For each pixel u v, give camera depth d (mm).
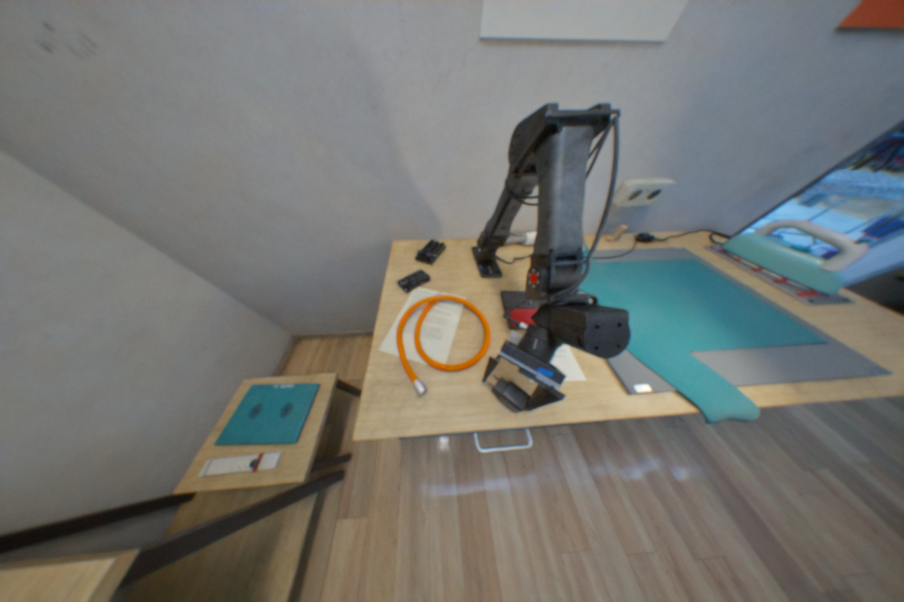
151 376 687
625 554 761
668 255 678
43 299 505
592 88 446
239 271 836
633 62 418
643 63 420
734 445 998
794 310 519
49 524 472
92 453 564
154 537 674
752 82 456
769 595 700
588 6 355
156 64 377
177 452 744
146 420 670
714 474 921
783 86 466
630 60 415
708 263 647
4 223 464
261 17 344
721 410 350
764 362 410
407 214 672
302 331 1330
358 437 324
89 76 384
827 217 2846
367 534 792
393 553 760
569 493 875
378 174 563
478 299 541
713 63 427
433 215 682
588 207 697
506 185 384
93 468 564
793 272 569
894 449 989
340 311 1154
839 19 389
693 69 432
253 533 685
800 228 562
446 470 927
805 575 729
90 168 505
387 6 343
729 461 954
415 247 719
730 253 671
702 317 489
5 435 453
